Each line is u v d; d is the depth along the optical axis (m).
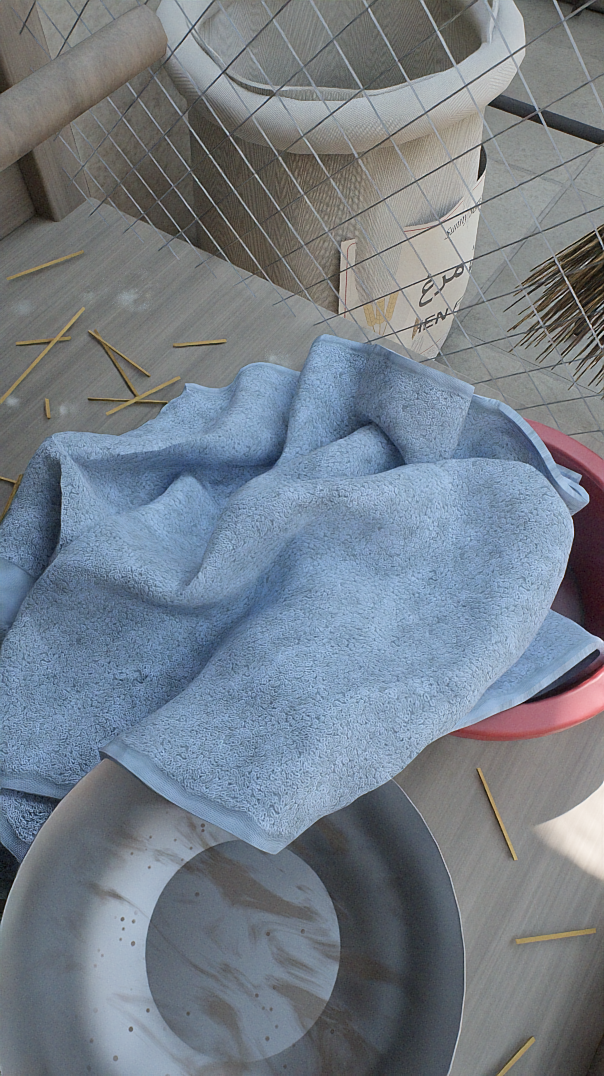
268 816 0.257
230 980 0.309
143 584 0.322
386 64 0.659
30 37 0.467
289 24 0.633
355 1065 0.283
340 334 0.501
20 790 0.325
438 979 0.271
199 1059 0.295
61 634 0.352
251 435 0.417
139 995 0.304
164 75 0.670
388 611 0.328
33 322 0.509
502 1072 0.295
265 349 0.495
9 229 0.551
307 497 0.320
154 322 0.508
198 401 0.457
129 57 0.376
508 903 0.329
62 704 0.344
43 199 0.548
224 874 0.329
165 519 0.381
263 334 0.502
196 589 0.319
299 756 0.265
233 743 0.278
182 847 0.331
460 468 0.348
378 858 0.314
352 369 0.423
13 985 0.265
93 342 0.500
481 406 0.365
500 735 0.307
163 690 0.352
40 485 0.367
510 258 0.859
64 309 0.515
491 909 0.328
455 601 0.328
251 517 0.320
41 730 0.338
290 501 0.319
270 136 0.480
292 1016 0.303
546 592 0.316
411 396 0.356
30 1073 0.254
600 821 0.346
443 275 0.630
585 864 0.336
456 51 0.605
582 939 0.322
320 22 0.636
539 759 0.360
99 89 0.370
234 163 0.533
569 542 0.324
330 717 0.274
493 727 0.307
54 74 0.354
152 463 0.404
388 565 0.344
